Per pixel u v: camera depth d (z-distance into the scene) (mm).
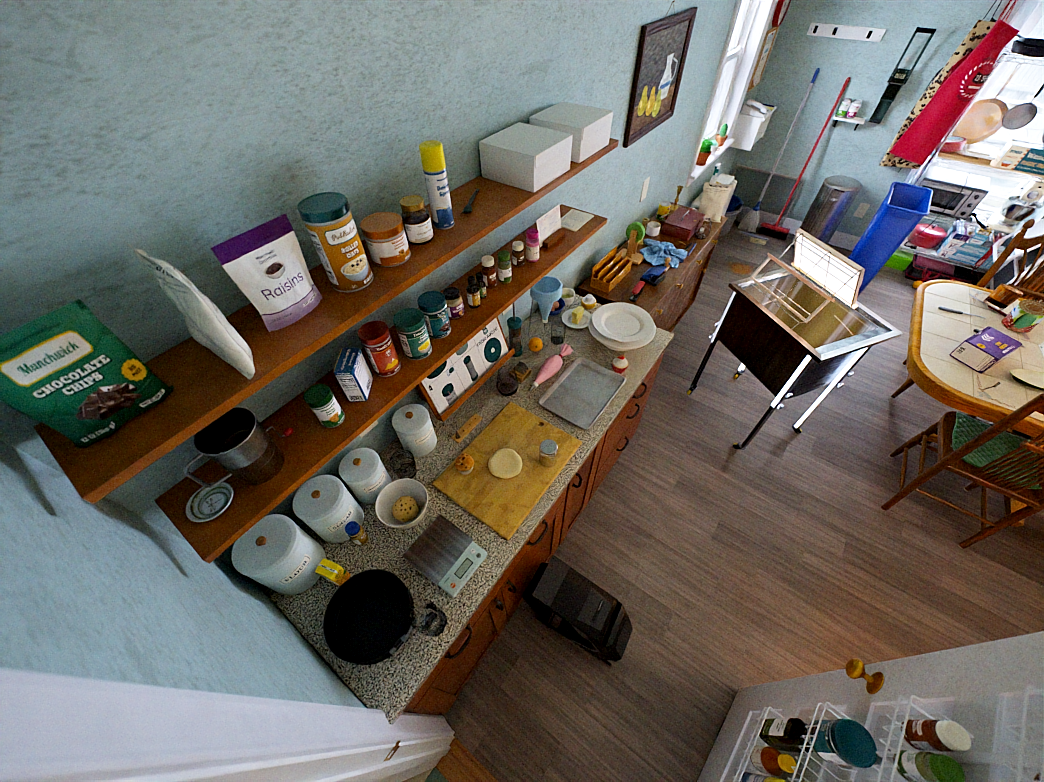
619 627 1670
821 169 3700
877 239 3130
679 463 2493
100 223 643
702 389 2862
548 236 1550
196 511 880
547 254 1510
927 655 916
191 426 682
